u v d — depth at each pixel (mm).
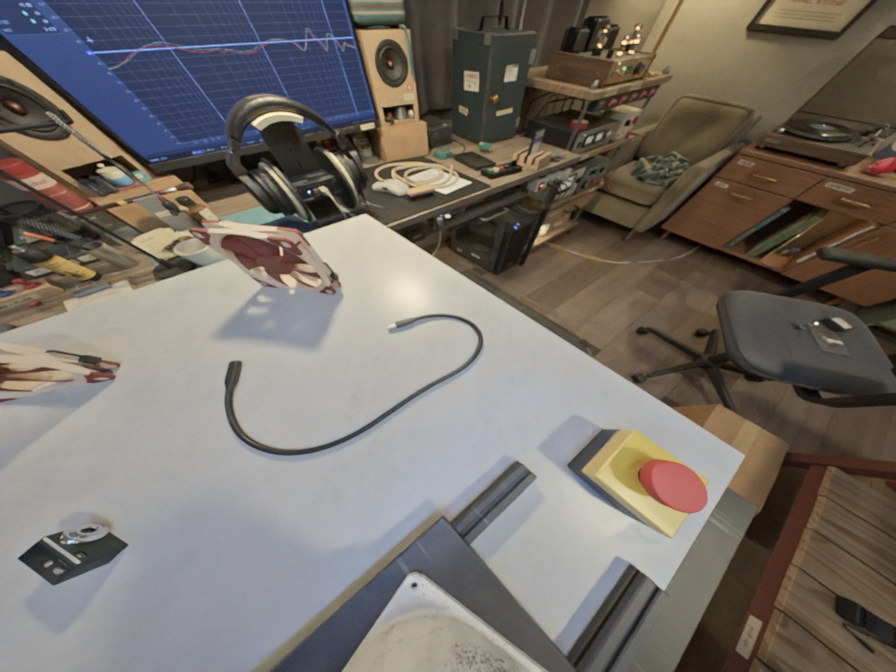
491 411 270
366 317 340
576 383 291
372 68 640
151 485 225
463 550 186
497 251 1334
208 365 294
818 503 674
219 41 464
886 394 598
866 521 648
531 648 159
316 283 364
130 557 197
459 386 286
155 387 277
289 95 572
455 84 858
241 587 189
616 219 1658
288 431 254
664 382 1151
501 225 1172
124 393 272
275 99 382
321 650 157
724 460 248
